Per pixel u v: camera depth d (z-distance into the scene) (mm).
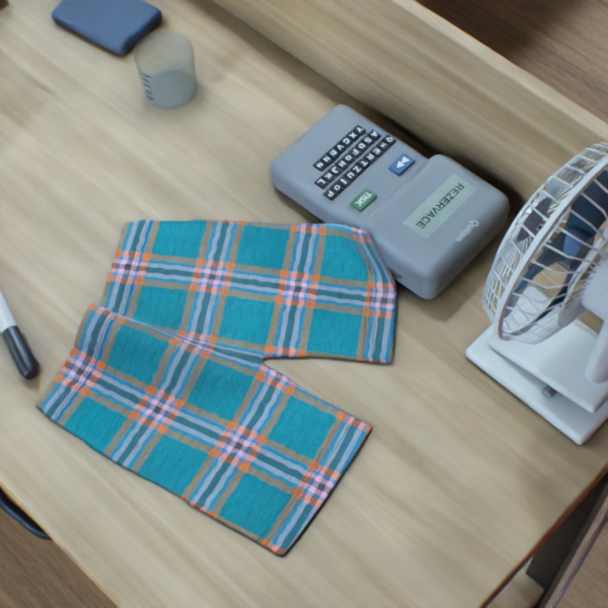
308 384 947
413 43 970
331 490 899
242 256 1009
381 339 962
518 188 1001
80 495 902
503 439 916
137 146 1081
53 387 947
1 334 980
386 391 942
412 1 949
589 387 898
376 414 931
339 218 998
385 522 884
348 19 1017
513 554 867
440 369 951
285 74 1122
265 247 1013
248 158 1070
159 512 893
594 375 891
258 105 1103
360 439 916
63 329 981
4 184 1063
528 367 919
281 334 967
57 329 981
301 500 891
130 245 1018
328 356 957
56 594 1754
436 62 964
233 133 1086
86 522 890
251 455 911
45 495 902
